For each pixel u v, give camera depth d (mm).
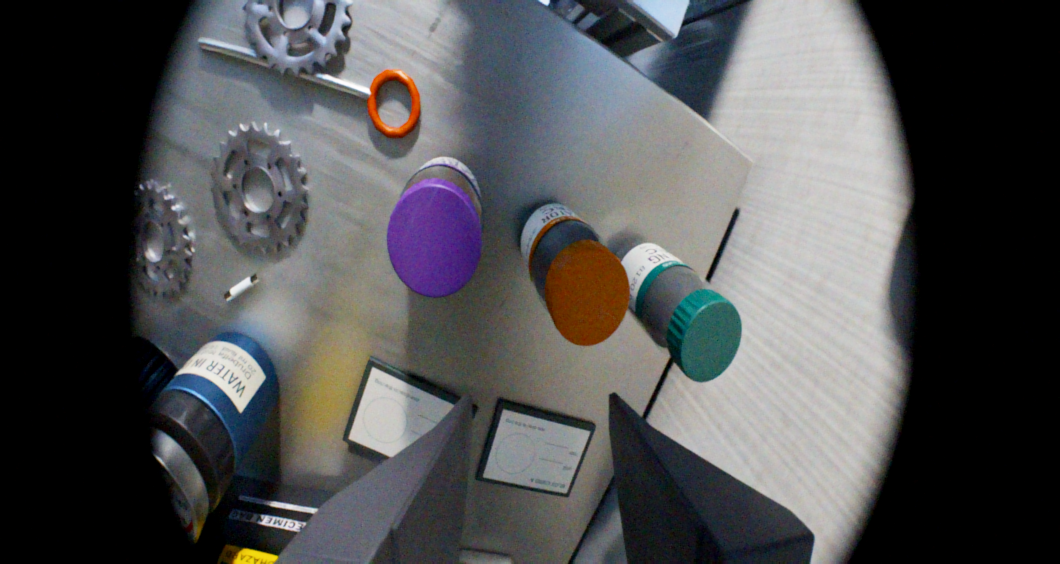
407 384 273
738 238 300
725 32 387
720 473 79
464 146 239
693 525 66
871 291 184
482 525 330
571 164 253
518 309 277
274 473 281
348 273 248
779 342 238
